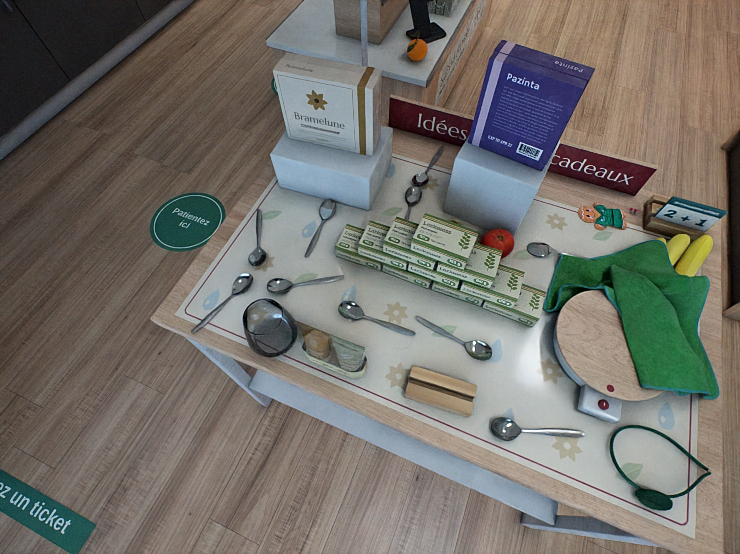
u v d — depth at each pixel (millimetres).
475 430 659
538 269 811
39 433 1394
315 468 1338
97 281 1692
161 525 1258
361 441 1379
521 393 688
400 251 718
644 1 2782
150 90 2316
